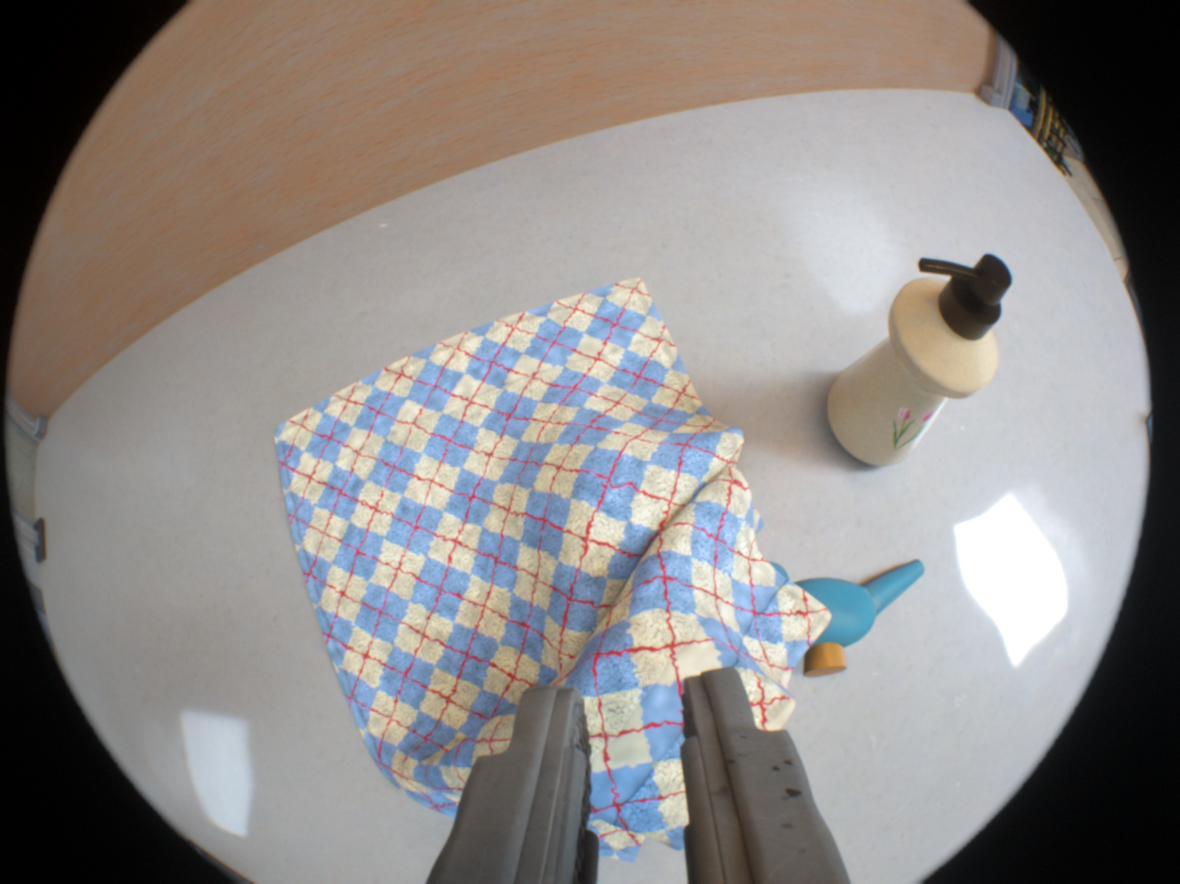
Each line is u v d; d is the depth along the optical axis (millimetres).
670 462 275
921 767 234
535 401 354
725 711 75
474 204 446
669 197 420
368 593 324
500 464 339
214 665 318
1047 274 350
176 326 458
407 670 302
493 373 372
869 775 241
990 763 216
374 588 325
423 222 446
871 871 204
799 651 241
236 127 321
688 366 360
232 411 401
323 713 299
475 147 443
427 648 307
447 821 264
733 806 53
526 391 361
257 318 436
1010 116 447
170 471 389
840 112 449
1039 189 391
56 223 254
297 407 391
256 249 449
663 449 282
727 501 267
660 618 210
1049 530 273
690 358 362
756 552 277
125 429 419
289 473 365
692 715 78
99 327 415
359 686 301
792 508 315
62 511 400
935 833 203
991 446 306
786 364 351
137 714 300
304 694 305
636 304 379
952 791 217
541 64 380
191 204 364
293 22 260
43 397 427
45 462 438
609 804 175
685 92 443
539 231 422
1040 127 1031
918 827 212
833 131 437
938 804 216
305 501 355
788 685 275
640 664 197
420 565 328
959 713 243
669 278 389
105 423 430
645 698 190
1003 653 250
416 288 417
